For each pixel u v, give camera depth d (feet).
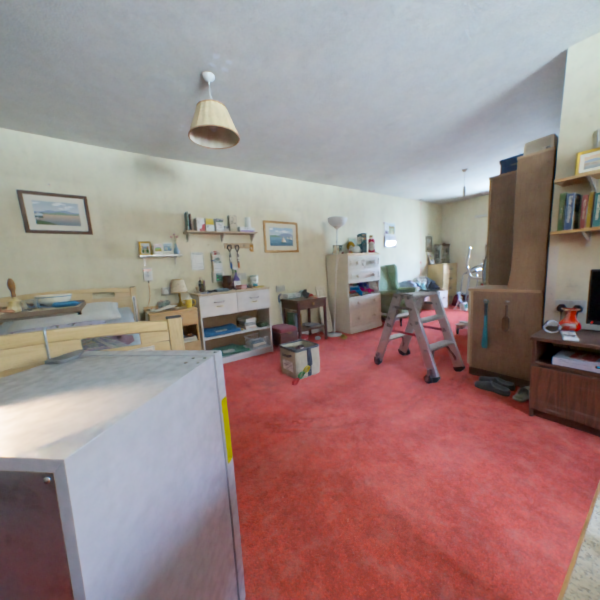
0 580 1.313
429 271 20.441
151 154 9.394
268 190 12.293
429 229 20.390
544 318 6.593
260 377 8.972
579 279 6.049
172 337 3.700
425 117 8.044
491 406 6.401
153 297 9.897
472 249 19.820
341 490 4.277
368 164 11.608
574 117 5.842
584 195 5.421
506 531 3.543
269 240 12.494
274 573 3.195
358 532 3.603
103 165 8.770
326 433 5.759
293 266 13.410
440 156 11.174
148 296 9.799
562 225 5.719
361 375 8.639
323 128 8.316
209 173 10.719
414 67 5.962
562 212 5.698
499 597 2.895
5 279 7.719
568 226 5.634
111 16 4.477
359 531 3.615
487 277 8.602
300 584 3.075
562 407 5.466
